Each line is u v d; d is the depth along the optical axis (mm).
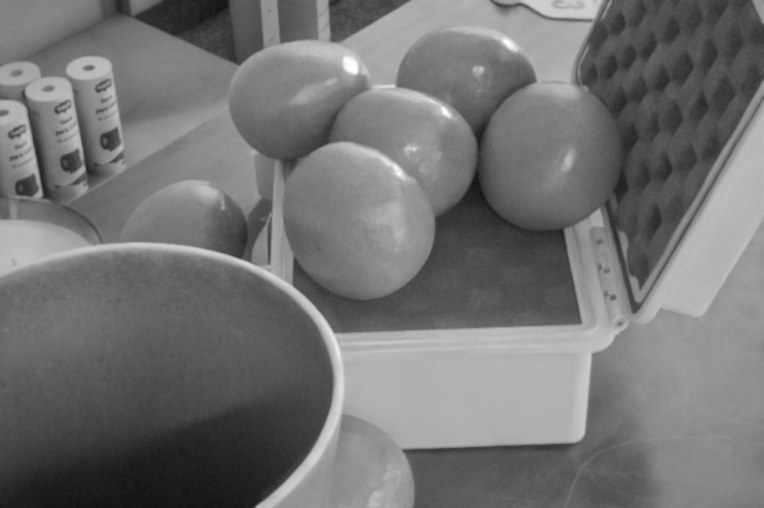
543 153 645
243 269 518
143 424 563
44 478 555
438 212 670
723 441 668
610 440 670
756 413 681
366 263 612
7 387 534
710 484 648
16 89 2158
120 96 2446
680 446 666
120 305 539
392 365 635
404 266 618
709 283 615
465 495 646
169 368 552
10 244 666
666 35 667
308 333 501
